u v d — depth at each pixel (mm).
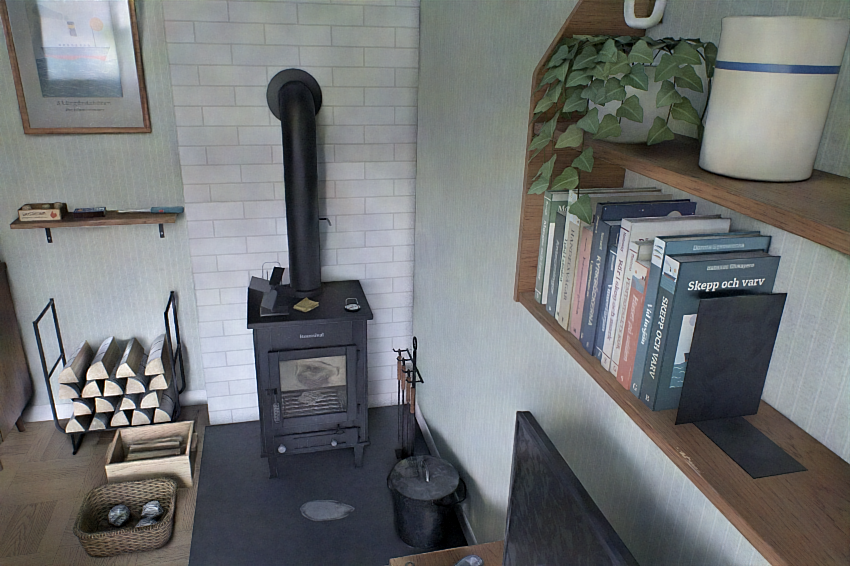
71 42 2416
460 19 2022
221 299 2732
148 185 2683
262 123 2512
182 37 2337
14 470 2610
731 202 632
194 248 2626
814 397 780
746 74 652
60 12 2373
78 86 2475
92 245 2717
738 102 664
